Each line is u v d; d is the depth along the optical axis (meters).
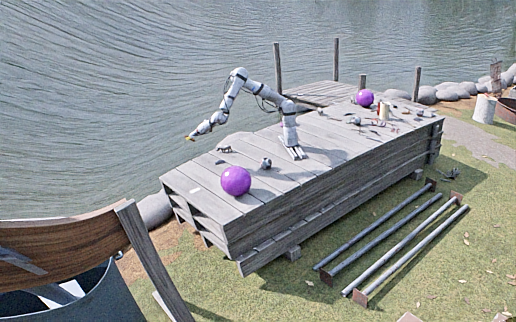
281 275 2.176
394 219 2.635
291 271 2.204
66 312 1.155
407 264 2.298
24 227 0.940
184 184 1.923
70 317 1.176
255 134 2.422
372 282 2.170
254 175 1.989
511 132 4.235
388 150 2.482
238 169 1.703
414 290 2.139
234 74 1.623
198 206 1.763
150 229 2.502
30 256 0.977
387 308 2.031
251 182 1.789
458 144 3.670
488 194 2.965
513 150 3.754
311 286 2.123
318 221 2.290
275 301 2.029
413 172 3.003
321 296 2.071
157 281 1.370
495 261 2.360
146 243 1.220
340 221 2.587
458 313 2.029
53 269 1.018
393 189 2.927
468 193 2.951
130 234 1.130
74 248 1.018
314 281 2.153
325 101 4.455
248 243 1.940
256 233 1.944
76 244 1.016
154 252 1.278
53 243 0.982
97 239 1.054
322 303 2.034
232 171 1.687
